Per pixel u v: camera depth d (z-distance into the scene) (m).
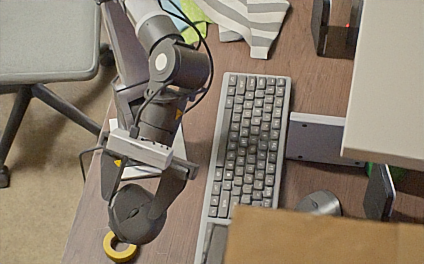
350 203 1.849
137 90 1.760
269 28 2.065
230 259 0.670
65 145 2.791
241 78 1.979
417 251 0.673
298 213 0.690
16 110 2.723
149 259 1.783
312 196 1.824
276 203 1.826
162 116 1.429
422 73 1.093
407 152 1.037
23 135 2.809
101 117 2.844
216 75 2.009
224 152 1.885
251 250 0.674
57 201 2.693
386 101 1.072
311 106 1.969
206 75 1.449
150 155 1.389
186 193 1.859
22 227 2.648
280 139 1.903
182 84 1.438
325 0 1.904
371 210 1.784
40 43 2.404
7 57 2.382
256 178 1.851
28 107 2.862
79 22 2.437
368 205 1.802
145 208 1.481
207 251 0.899
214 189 1.841
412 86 1.083
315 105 1.970
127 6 1.518
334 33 2.071
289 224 0.685
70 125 2.828
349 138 1.046
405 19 1.135
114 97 1.789
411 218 1.832
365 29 1.127
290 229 0.683
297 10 2.104
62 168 2.750
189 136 1.928
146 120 1.436
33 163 2.758
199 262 1.766
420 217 1.833
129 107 1.763
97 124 2.731
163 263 1.779
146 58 1.739
